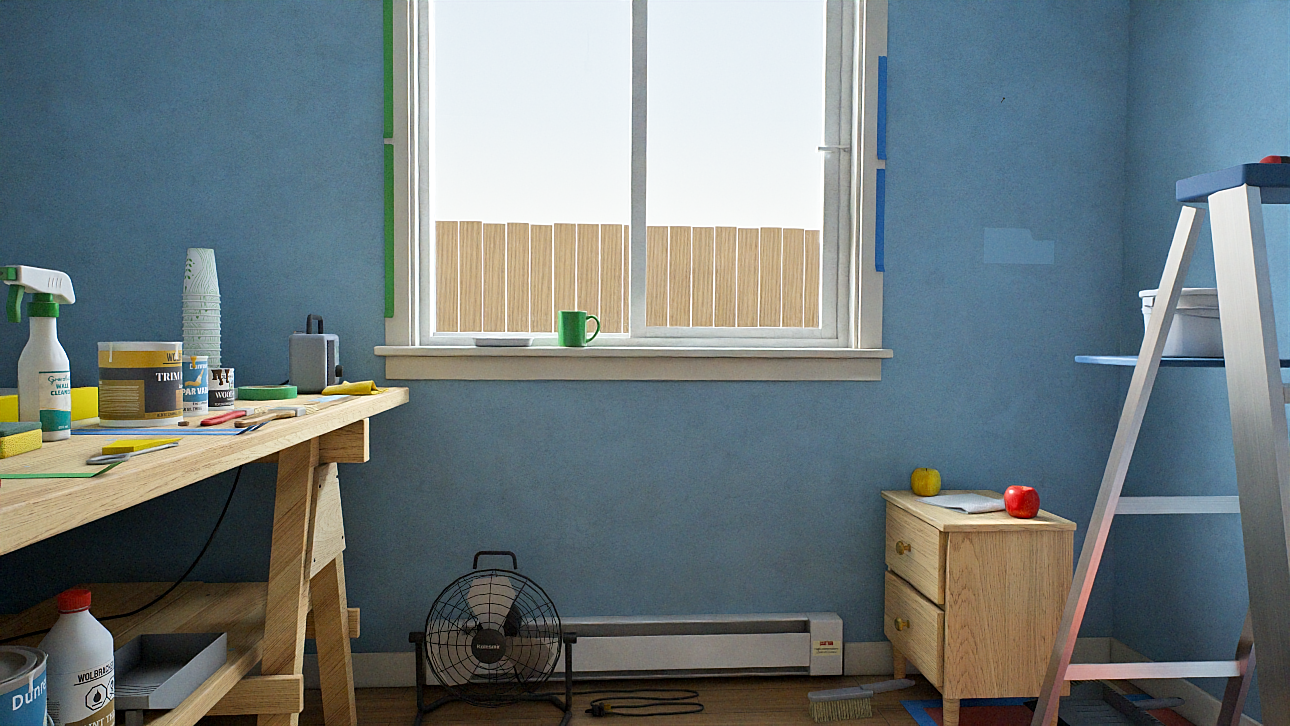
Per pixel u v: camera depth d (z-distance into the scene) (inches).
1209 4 77.13
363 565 84.61
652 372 85.64
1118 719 78.60
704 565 87.27
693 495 86.91
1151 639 84.65
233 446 41.86
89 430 45.07
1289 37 68.30
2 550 25.52
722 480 87.08
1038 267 88.82
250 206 82.49
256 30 81.93
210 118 81.91
